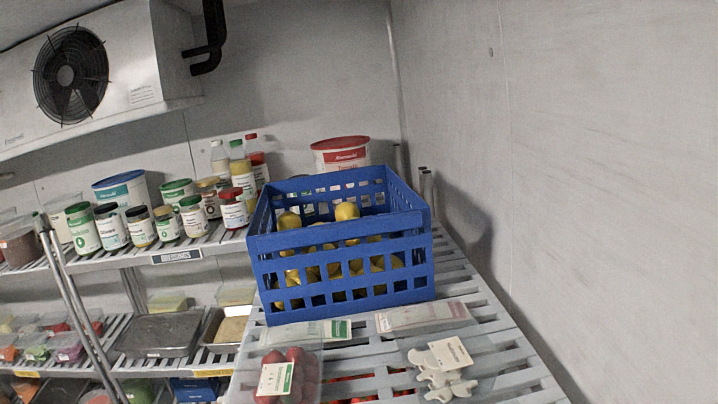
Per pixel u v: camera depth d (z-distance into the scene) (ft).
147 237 3.916
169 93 3.374
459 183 3.155
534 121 1.732
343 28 4.657
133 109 3.219
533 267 1.983
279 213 4.446
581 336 1.522
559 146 1.548
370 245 2.182
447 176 3.486
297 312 2.270
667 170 0.915
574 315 1.579
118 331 5.112
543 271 1.867
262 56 4.721
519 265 2.171
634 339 1.137
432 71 3.341
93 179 5.086
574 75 1.316
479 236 2.842
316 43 4.705
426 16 3.142
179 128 4.949
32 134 3.208
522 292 2.163
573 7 1.191
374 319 2.241
